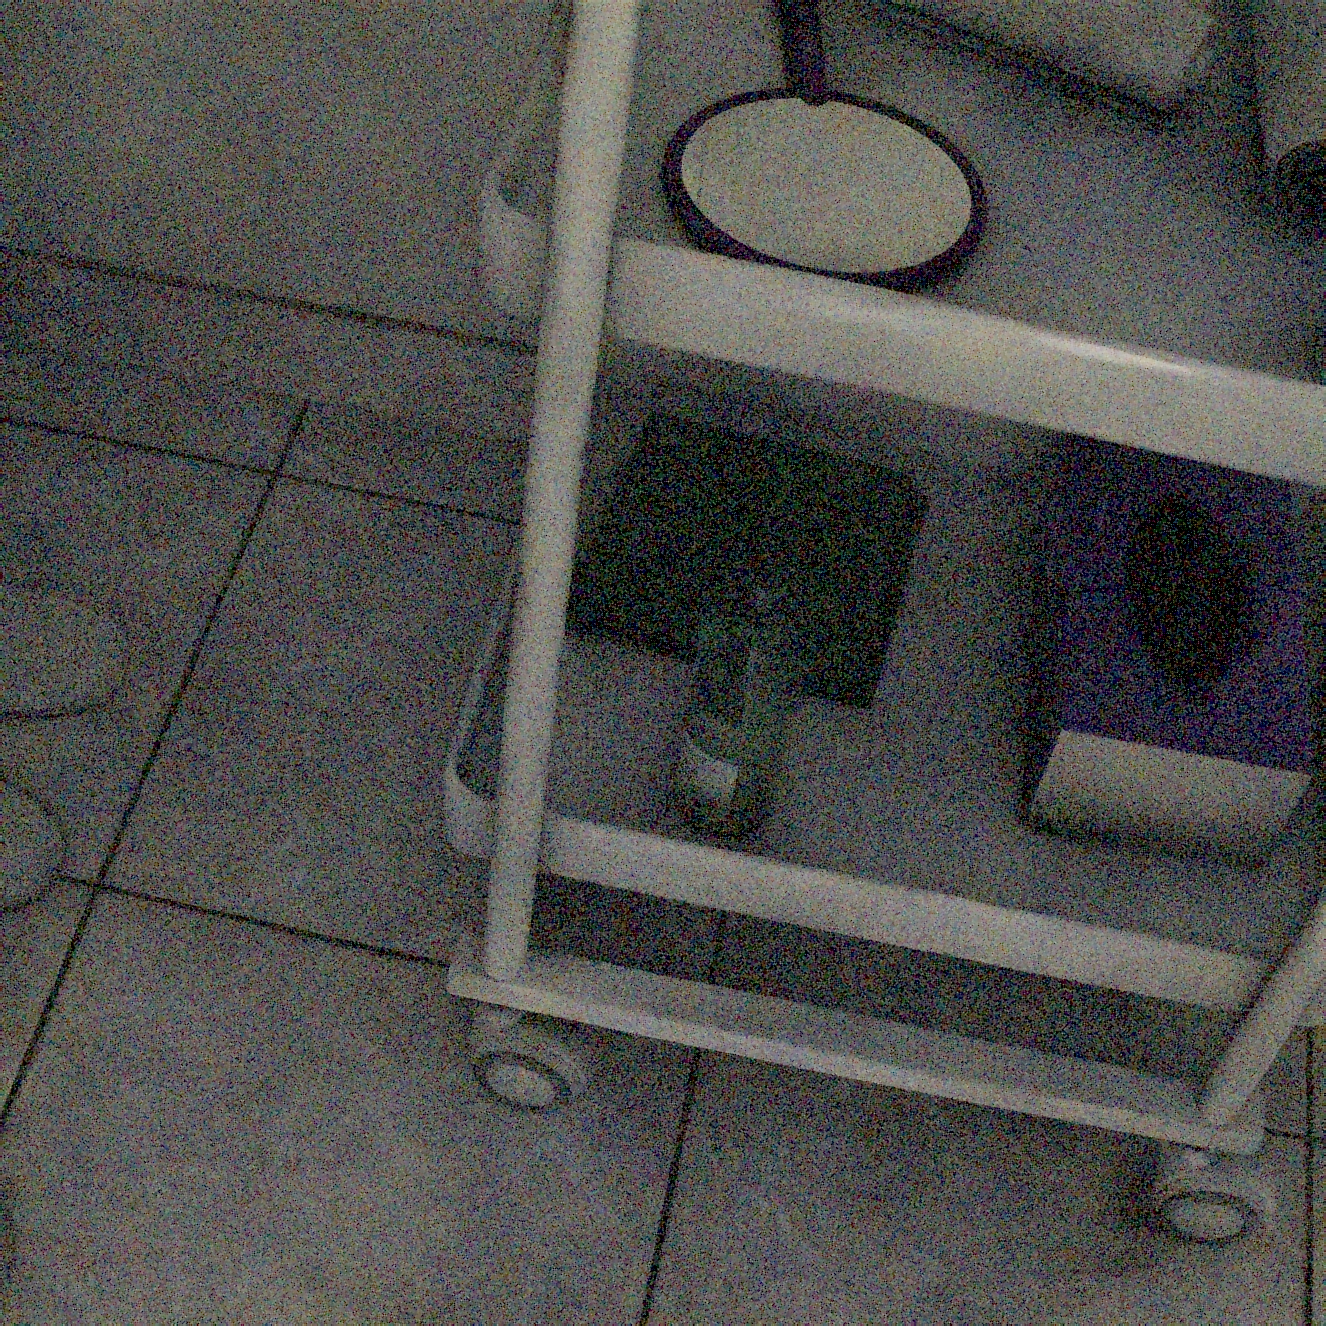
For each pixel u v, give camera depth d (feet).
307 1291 3.320
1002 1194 3.580
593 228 2.275
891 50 2.911
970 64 2.913
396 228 4.299
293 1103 3.538
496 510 4.501
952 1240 3.513
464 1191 3.471
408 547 4.402
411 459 4.572
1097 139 2.829
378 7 3.919
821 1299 3.417
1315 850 3.429
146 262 4.471
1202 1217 3.463
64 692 3.989
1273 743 3.238
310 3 3.935
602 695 3.469
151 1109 3.496
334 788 3.978
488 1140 3.538
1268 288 2.656
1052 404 2.420
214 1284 3.307
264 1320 3.278
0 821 3.709
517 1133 3.554
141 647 4.145
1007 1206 3.566
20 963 3.646
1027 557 3.794
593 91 2.143
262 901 3.795
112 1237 3.336
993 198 2.707
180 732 4.020
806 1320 3.389
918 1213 3.540
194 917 3.755
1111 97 2.878
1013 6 2.821
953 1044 3.381
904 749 3.469
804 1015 3.386
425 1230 3.416
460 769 3.246
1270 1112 3.745
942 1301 3.437
